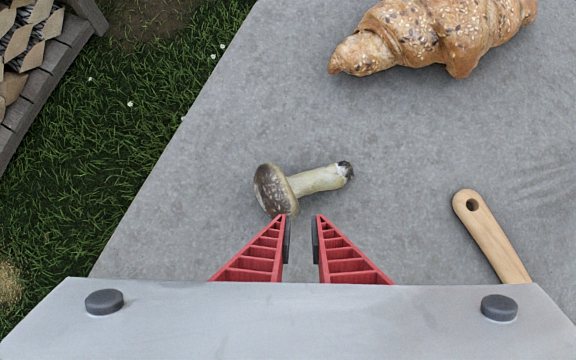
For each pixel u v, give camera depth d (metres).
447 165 0.253
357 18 0.280
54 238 1.111
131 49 1.252
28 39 1.038
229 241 0.244
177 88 1.216
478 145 0.256
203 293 0.068
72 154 1.171
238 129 0.261
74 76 1.234
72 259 1.096
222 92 0.268
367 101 0.265
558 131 0.258
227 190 0.251
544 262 0.237
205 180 0.253
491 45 0.247
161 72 1.230
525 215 0.244
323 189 0.239
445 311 0.062
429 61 0.253
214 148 0.258
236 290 0.069
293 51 0.274
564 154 0.254
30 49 1.059
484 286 0.069
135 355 0.052
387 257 0.240
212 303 0.065
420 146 0.256
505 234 0.242
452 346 0.054
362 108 0.263
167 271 0.240
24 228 1.106
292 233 0.244
